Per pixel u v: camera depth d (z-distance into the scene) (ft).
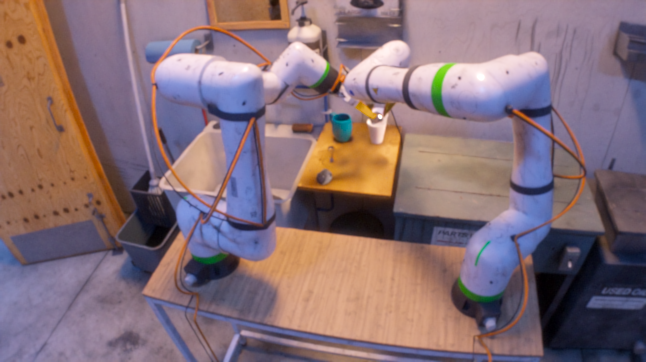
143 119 7.264
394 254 4.009
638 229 3.922
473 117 2.567
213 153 6.771
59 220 7.531
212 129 6.604
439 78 2.714
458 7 4.761
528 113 2.821
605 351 5.525
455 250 3.979
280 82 4.115
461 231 4.568
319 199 7.424
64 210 7.429
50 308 7.009
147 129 7.399
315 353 6.284
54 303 7.118
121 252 8.275
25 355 6.075
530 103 2.784
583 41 4.498
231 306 3.621
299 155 6.378
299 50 3.983
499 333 2.883
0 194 6.746
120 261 8.077
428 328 3.301
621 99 4.780
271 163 6.603
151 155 7.816
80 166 6.981
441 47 5.162
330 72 4.236
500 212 4.412
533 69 2.625
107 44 6.371
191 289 3.793
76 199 7.366
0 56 5.308
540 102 2.760
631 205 4.253
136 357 6.231
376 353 6.204
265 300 3.663
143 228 7.820
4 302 7.069
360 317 3.455
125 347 6.380
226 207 3.239
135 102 6.532
